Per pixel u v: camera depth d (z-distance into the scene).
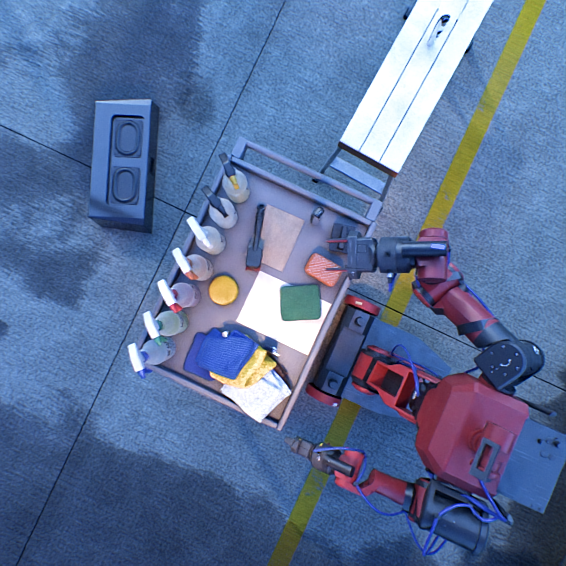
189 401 2.317
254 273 1.527
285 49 2.379
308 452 1.379
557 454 0.988
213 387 1.515
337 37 2.381
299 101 2.369
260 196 1.536
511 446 0.894
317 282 1.526
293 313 1.505
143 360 1.245
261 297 1.524
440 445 1.026
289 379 1.515
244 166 1.511
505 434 0.890
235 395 1.461
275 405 1.474
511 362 0.992
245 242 1.531
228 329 1.521
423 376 1.429
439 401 1.099
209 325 1.522
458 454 1.002
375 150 1.855
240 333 1.480
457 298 1.127
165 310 1.523
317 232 1.532
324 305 1.523
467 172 2.354
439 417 1.055
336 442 2.307
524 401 1.074
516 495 0.987
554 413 0.950
